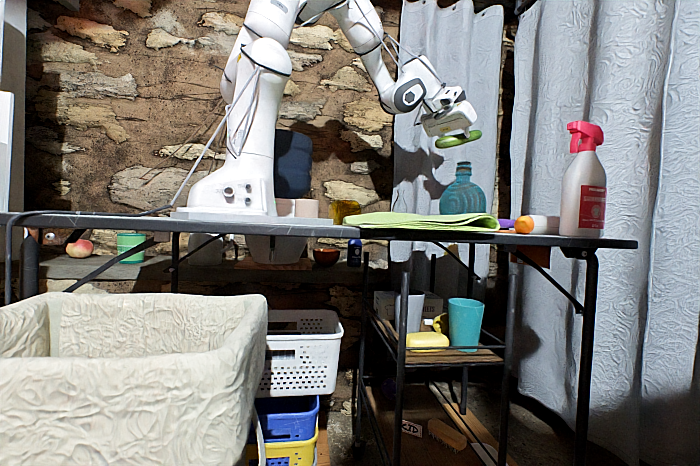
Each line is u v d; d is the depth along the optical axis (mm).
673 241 851
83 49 1298
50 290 1036
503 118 1584
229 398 302
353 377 1205
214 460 297
